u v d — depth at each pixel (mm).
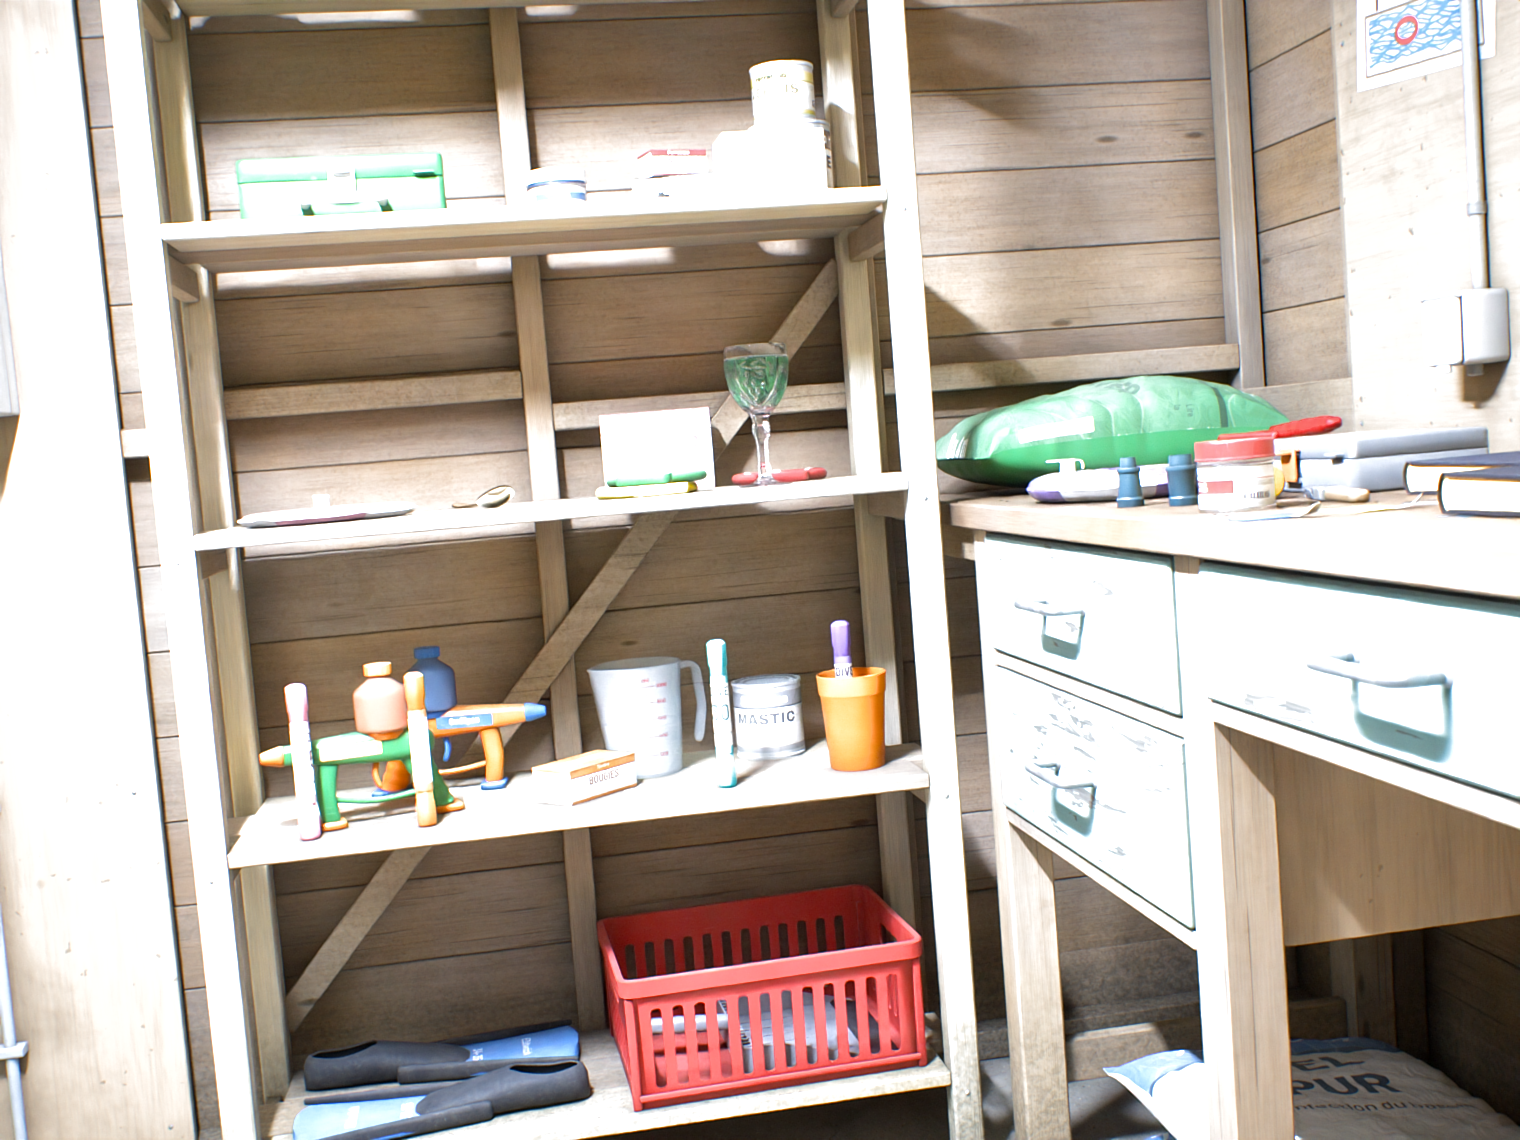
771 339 2302
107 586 2166
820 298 2309
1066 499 1789
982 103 2391
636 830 2371
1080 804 1705
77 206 2130
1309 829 1440
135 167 1842
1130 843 1573
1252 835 1388
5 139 2111
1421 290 1911
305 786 1939
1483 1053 2041
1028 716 1853
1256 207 2431
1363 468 1551
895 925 2184
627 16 2298
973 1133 2081
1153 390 2130
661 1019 2164
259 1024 2213
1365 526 1150
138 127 1840
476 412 2296
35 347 2132
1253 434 1977
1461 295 1743
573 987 2370
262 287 2238
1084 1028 2456
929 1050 2150
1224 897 1387
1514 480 1115
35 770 2165
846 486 2003
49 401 2139
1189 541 1346
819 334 2372
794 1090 2053
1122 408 2111
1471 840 1467
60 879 2179
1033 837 1888
